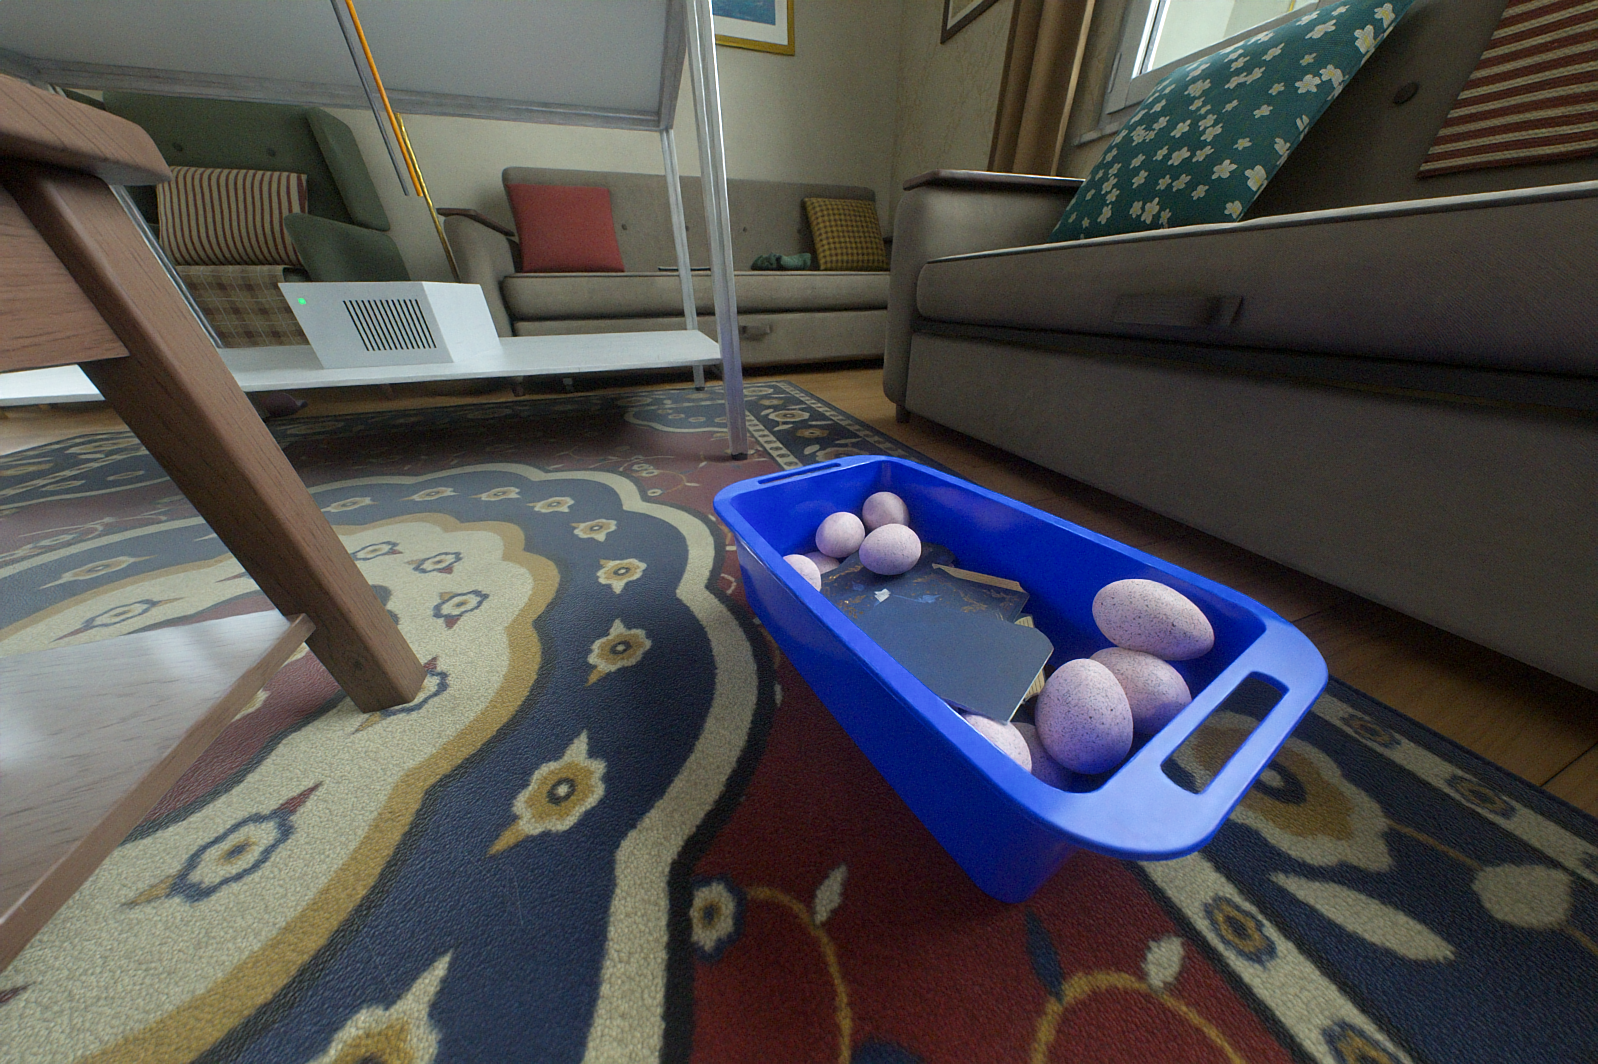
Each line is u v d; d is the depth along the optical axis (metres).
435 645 0.510
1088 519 0.766
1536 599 0.375
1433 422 0.407
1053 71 1.502
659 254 2.202
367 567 0.659
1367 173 0.774
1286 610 0.546
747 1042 0.237
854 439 1.185
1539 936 0.270
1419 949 0.265
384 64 1.054
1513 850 0.311
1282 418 0.503
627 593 0.593
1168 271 0.559
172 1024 0.246
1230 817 0.333
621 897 0.295
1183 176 0.818
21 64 0.994
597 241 1.911
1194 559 0.650
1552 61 0.606
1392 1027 0.238
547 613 0.559
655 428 1.309
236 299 1.421
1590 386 0.330
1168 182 0.838
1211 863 0.307
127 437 1.308
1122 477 0.689
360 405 1.664
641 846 0.322
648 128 1.373
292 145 1.648
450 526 0.772
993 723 0.291
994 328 0.859
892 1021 0.243
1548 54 0.608
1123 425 0.673
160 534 0.763
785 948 0.271
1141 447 0.654
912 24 2.209
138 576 0.647
